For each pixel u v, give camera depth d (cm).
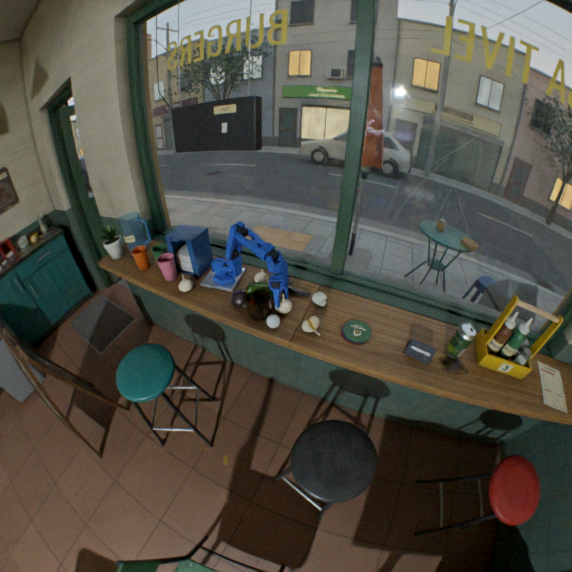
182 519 87.5
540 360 64.2
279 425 138.9
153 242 117.7
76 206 162.2
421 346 66.5
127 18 44.0
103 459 102.4
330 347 71.4
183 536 79.9
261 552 79.3
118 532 70.6
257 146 72.9
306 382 147.2
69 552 47.5
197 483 105.7
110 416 126.3
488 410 99.5
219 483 107.7
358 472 65.0
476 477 67.9
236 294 78.8
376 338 74.4
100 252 204.6
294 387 158.1
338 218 82.0
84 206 169.1
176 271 93.2
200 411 141.3
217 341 160.9
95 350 165.8
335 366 124.3
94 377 146.5
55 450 94.2
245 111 64.7
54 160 123.9
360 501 102.4
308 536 87.6
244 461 119.6
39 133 103.5
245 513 96.0
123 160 91.6
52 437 100.2
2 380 91.1
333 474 64.7
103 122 79.6
